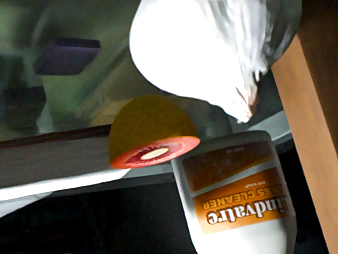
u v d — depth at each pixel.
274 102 3.568
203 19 0.130
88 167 0.356
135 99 0.252
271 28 0.132
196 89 0.147
